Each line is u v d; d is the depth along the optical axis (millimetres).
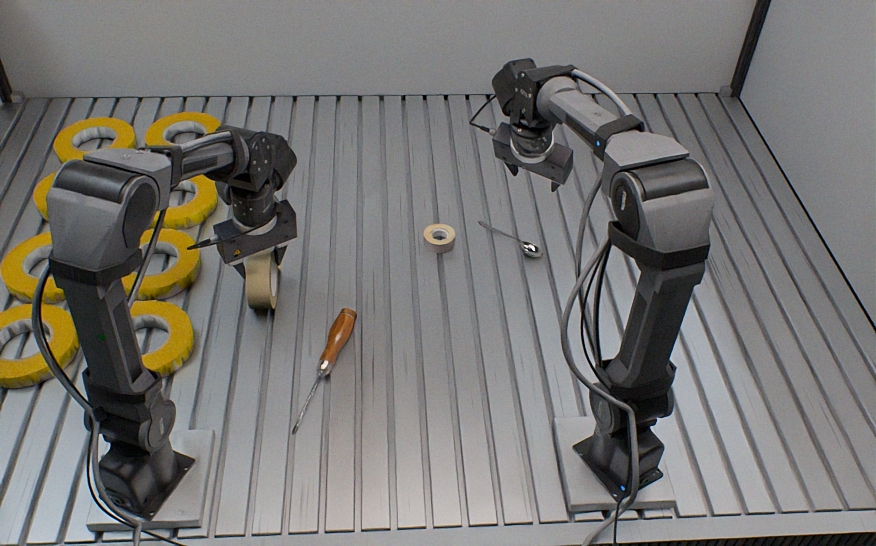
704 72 1753
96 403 938
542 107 1013
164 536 1016
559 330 1280
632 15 1651
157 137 1566
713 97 1776
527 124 1090
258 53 1657
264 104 1703
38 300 892
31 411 1156
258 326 1267
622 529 1045
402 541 1024
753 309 1340
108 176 800
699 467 1111
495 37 1665
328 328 1284
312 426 1139
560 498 1071
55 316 1234
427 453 1127
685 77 1758
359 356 1246
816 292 1358
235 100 1710
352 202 1486
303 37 1639
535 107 1035
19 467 1079
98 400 933
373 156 1587
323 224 1441
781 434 1160
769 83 1641
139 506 1004
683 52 1716
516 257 1396
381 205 1483
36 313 898
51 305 1250
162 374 1184
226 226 1160
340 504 1055
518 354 1243
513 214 1483
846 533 1053
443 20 1633
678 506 1068
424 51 1677
